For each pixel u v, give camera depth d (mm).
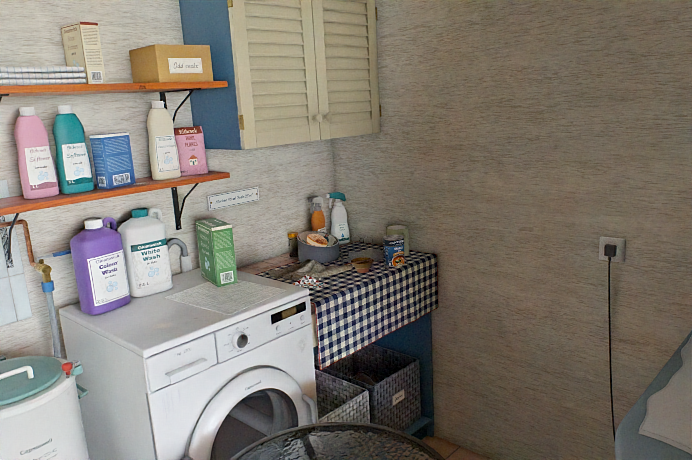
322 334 2008
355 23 2378
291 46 2153
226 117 2068
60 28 1822
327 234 2566
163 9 2084
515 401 2386
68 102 1879
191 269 2235
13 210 1584
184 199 2153
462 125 2293
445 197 2417
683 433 1166
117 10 1962
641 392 2026
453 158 2352
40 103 1817
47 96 1830
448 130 2341
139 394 1564
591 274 2062
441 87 2323
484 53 2168
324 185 2793
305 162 2683
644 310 1963
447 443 2663
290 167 2619
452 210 2406
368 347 2854
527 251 2213
